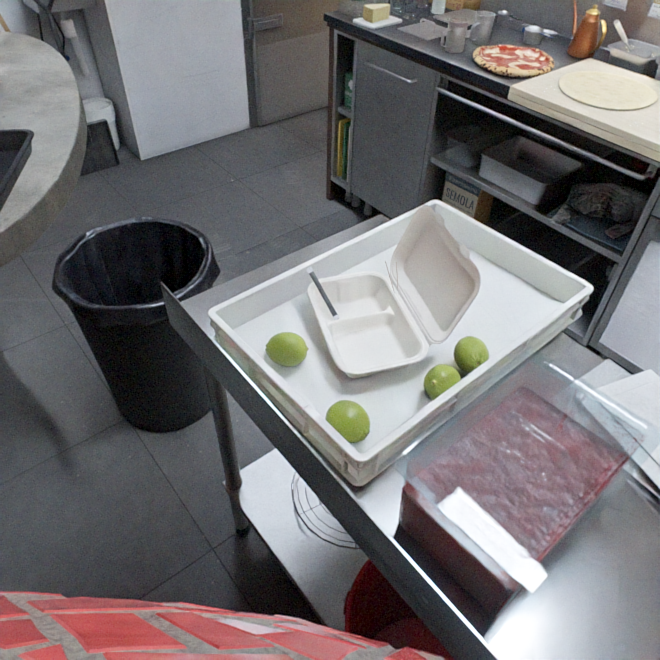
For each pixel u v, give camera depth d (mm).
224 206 3002
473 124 2419
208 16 3121
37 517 1714
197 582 1586
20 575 1589
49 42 3051
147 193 3079
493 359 908
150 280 1950
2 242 926
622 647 674
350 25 2337
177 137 3411
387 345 1012
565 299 1101
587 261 2209
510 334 1042
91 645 160
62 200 1069
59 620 184
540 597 713
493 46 2103
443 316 952
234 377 926
